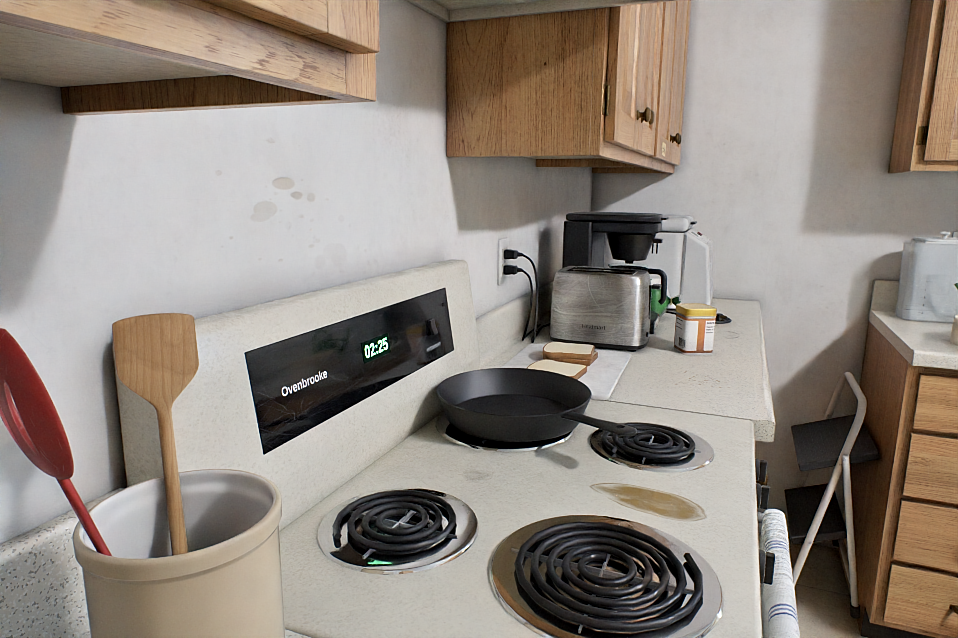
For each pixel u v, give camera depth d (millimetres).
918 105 1799
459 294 1229
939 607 1728
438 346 1131
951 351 1623
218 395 665
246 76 353
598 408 1173
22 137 523
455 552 699
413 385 1042
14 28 341
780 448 2393
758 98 2212
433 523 764
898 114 2034
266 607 449
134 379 491
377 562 680
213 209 719
